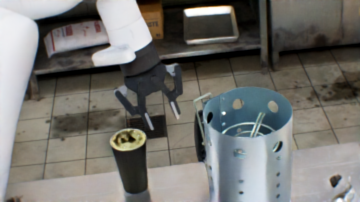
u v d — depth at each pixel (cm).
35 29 90.5
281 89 348.1
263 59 356.7
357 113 323.4
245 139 129.6
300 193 158.2
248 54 382.3
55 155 317.3
